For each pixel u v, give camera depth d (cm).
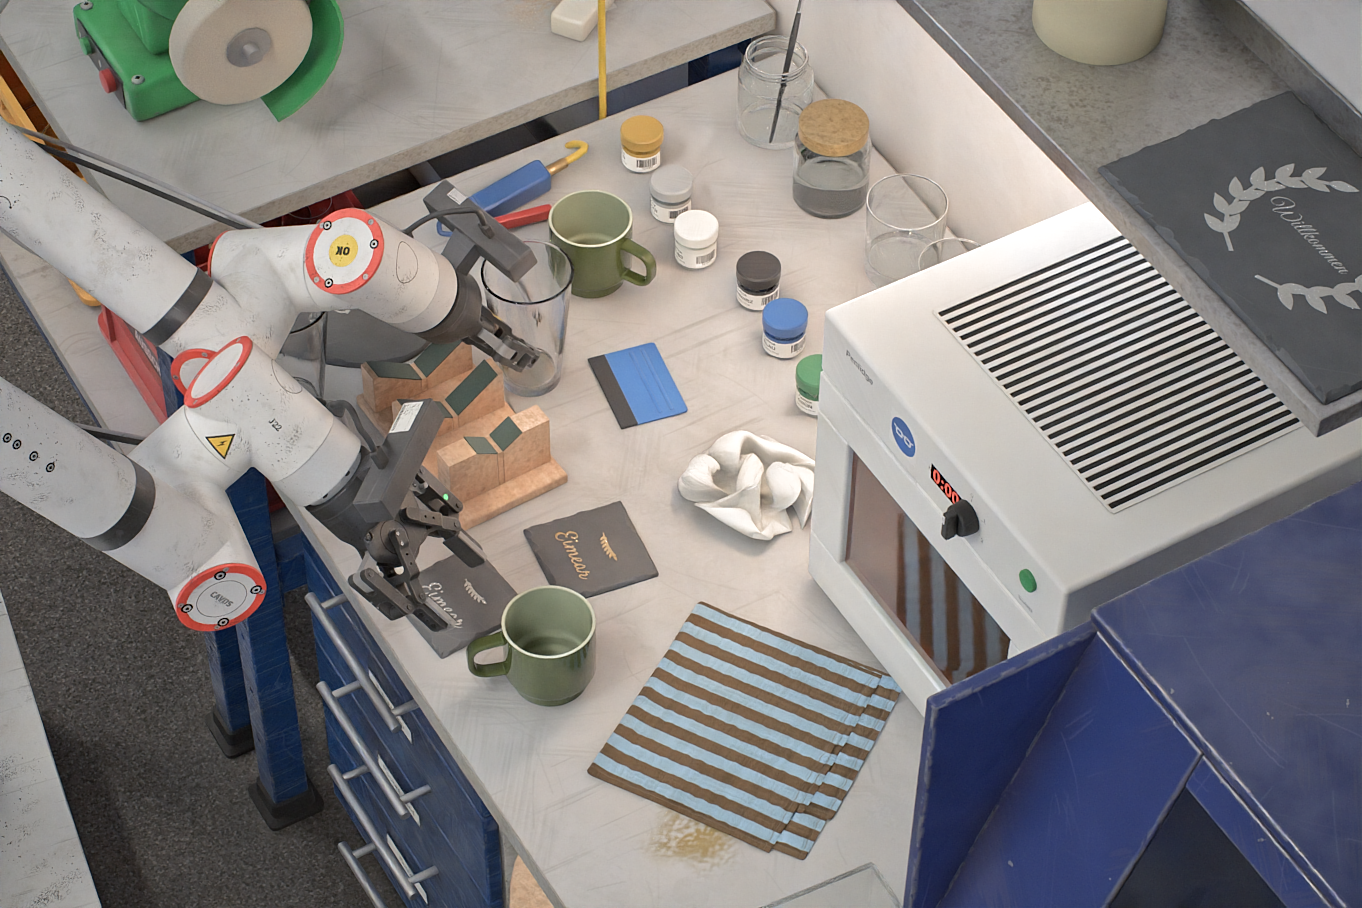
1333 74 257.3
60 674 396.3
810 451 307.3
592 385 312.8
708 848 276.2
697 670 288.8
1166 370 265.4
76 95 335.0
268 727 368.3
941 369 265.3
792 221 328.5
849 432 274.9
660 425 309.4
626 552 298.0
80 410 426.3
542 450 302.6
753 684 287.7
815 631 292.5
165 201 324.2
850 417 273.5
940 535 266.3
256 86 319.5
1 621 290.9
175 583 262.7
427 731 323.6
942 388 263.9
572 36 340.8
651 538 299.8
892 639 284.2
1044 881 217.2
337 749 364.4
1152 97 261.5
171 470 269.3
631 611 293.9
